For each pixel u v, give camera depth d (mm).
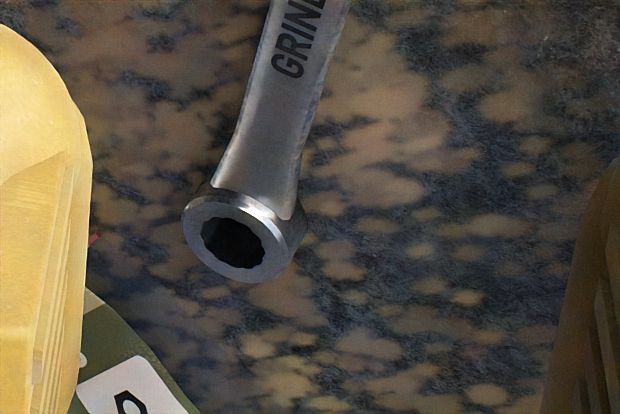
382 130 256
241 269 278
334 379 302
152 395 319
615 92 232
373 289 282
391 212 268
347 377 300
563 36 230
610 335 142
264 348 305
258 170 264
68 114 151
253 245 281
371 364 295
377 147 259
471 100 245
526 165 248
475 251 265
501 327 273
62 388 162
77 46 276
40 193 143
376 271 278
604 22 226
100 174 295
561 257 257
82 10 270
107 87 279
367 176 264
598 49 229
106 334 318
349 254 279
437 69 244
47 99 149
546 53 233
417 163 257
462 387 287
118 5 266
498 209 257
